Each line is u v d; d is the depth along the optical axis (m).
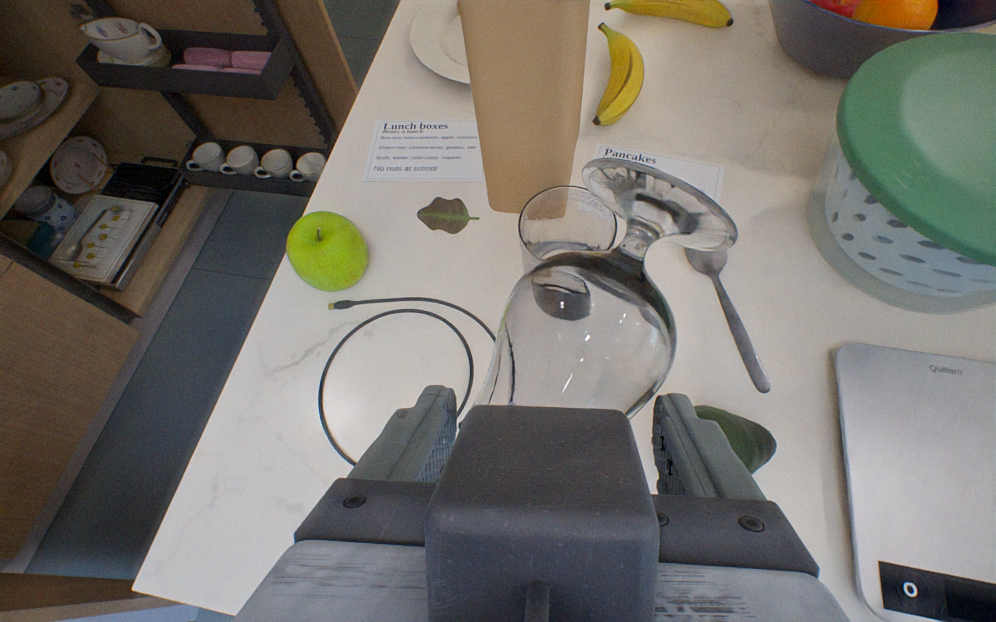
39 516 1.297
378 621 0.074
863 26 0.500
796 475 0.424
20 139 1.368
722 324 0.490
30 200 1.549
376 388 0.481
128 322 1.473
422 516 0.099
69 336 1.255
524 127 0.446
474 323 0.506
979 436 0.411
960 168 0.377
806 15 0.535
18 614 0.642
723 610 0.076
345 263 0.491
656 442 0.181
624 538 0.064
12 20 1.298
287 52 1.147
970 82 0.414
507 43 0.374
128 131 1.630
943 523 0.384
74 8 1.221
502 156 0.483
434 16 0.704
